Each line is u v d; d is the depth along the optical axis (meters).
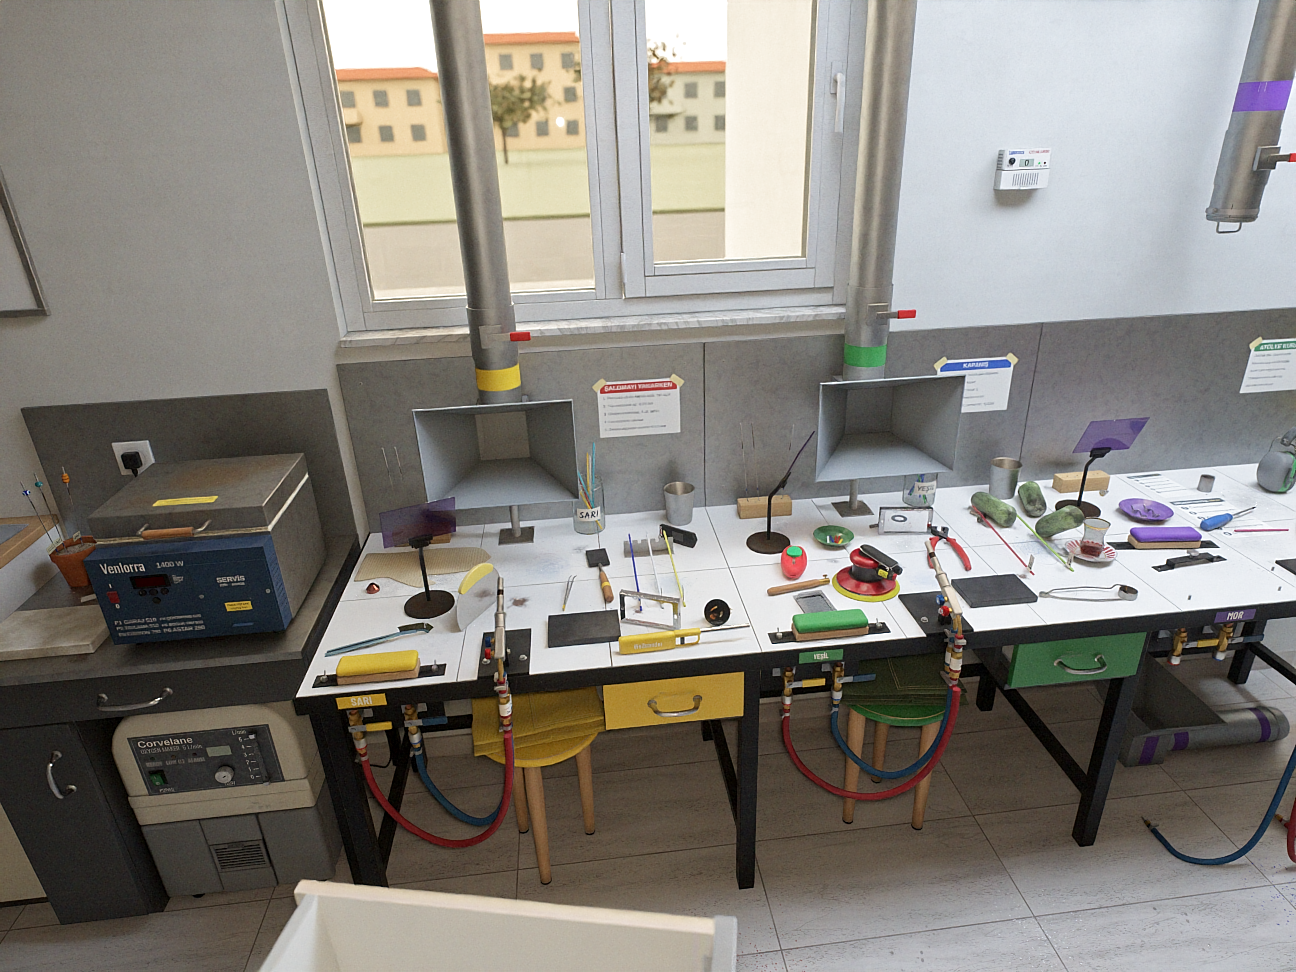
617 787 2.305
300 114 1.735
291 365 1.924
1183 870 1.996
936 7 1.769
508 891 2.001
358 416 1.977
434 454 1.786
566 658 1.587
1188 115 1.928
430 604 1.760
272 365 1.918
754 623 1.677
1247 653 2.577
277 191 1.766
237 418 1.945
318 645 1.653
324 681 1.536
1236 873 1.984
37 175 1.700
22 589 1.865
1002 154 1.890
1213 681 2.649
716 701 1.687
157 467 1.812
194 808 1.852
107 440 1.930
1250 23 1.859
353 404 1.964
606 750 2.443
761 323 1.994
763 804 2.231
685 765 2.375
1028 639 1.646
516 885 2.016
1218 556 1.863
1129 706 1.881
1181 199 2.011
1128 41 1.844
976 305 2.063
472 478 1.876
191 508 1.604
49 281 1.787
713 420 2.091
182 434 1.945
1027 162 1.895
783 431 2.127
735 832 2.146
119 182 1.724
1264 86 1.786
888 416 1.994
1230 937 1.832
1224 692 2.598
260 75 1.673
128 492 1.688
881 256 1.831
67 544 1.926
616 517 2.152
